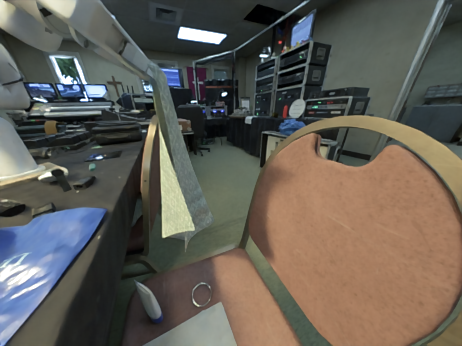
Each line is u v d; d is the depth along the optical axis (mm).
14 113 2507
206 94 4745
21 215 323
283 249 363
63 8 125
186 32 3399
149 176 452
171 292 403
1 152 459
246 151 3419
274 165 400
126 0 2366
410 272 180
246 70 5283
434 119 3656
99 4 134
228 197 1651
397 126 201
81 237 245
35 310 163
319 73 1904
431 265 166
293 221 339
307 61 1762
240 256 495
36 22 226
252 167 2472
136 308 373
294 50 1938
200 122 2817
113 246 283
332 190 264
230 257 493
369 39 2293
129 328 339
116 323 691
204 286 414
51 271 193
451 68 3532
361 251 224
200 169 2468
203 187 1886
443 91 3596
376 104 2364
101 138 988
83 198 380
